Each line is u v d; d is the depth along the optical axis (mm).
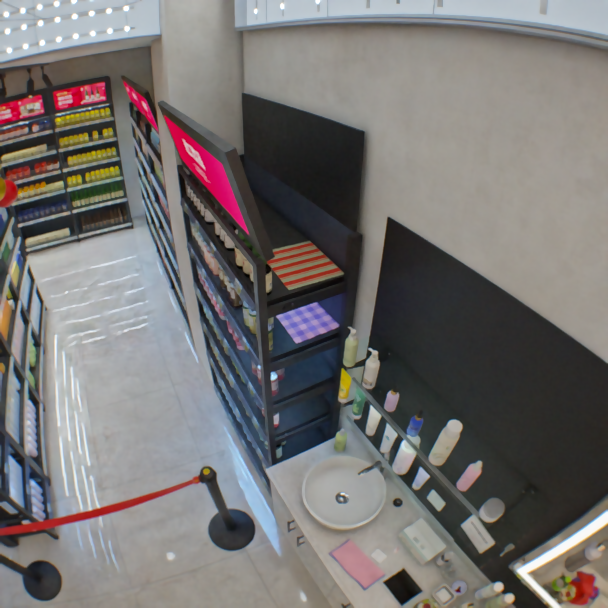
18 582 1347
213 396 3032
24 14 1434
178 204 2332
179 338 3630
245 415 2290
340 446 1720
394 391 1111
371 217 1346
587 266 669
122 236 5434
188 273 2627
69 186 4878
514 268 854
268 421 1652
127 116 5206
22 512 1475
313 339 1604
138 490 2204
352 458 1607
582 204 653
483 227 917
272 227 1846
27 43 1521
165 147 2352
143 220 5904
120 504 1405
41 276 4447
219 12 1818
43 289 4202
